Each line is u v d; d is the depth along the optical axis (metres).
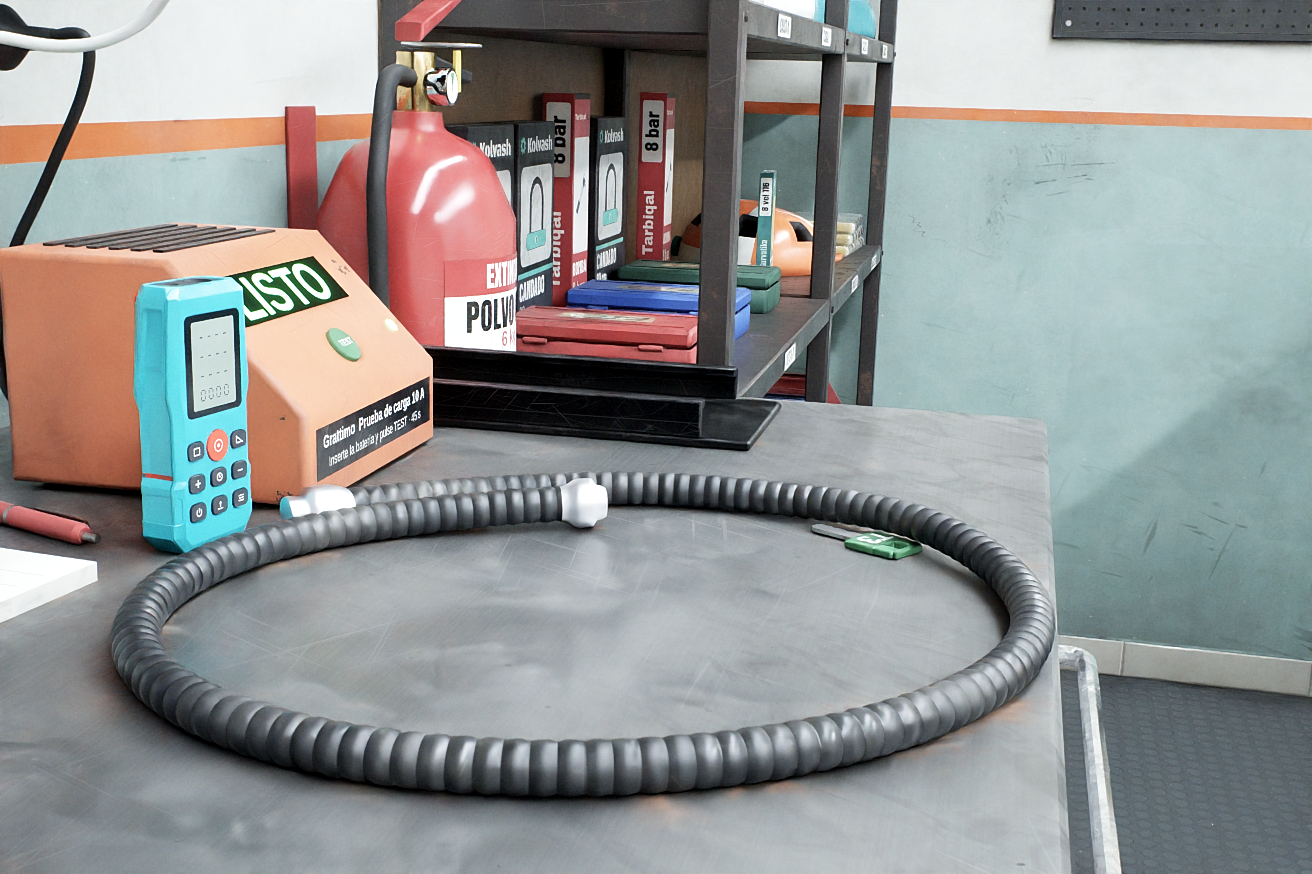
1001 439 0.962
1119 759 2.668
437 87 1.224
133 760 0.485
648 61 2.399
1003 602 0.658
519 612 0.628
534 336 1.568
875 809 0.467
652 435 0.922
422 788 0.466
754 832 0.450
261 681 0.550
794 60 2.830
